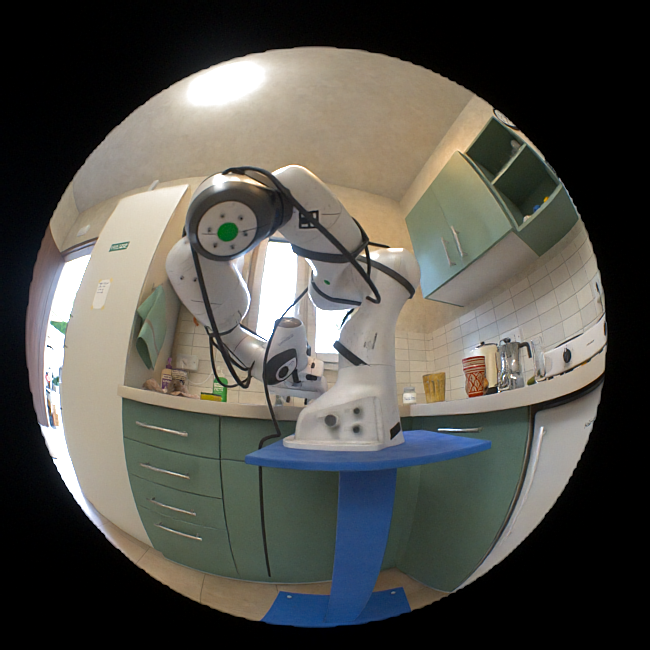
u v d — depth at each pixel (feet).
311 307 5.218
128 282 2.540
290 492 2.137
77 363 1.981
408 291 1.431
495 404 1.356
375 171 5.573
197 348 4.141
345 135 4.377
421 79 1.492
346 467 0.840
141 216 2.855
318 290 1.612
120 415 2.060
